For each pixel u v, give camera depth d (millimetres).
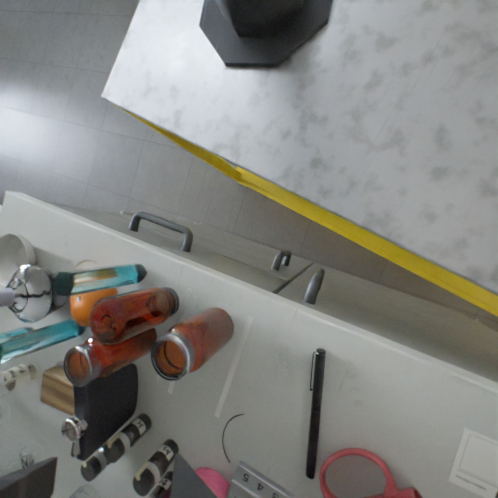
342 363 295
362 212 360
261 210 1260
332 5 377
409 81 344
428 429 267
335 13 376
